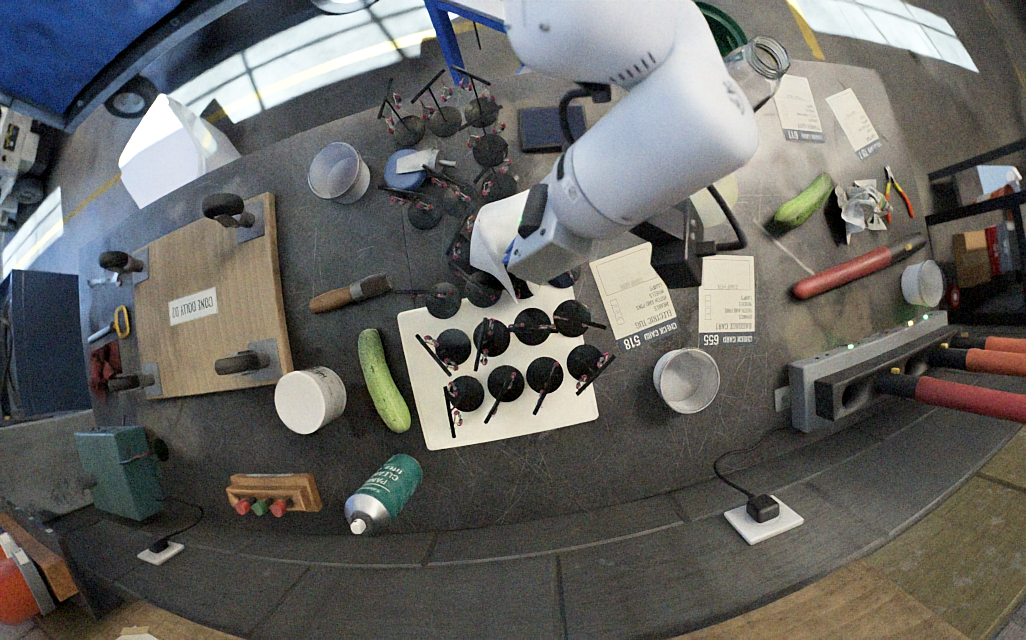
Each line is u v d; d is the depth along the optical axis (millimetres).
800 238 596
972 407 288
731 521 438
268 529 580
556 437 586
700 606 311
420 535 576
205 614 301
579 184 247
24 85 571
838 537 329
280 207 601
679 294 593
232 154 1401
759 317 592
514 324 586
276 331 569
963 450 337
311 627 328
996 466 258
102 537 405
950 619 132
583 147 240
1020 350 315
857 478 425
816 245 596
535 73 608
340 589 417
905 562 233
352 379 590
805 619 222
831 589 242
